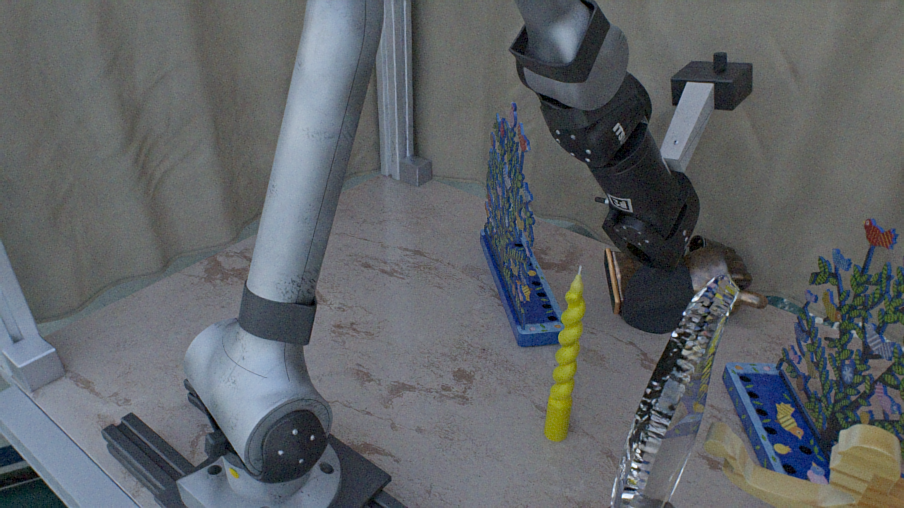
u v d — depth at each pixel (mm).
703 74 662
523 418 643
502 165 761
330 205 414
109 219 773
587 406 658
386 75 999
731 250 779
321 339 737
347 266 860
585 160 593
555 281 841
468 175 1065
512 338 744
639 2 758
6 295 646
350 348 725
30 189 679
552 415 603
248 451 419
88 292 778
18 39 632
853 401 544
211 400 447
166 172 806
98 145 726
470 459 600
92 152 728
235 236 903
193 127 795
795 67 688
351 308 785
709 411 655
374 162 1086
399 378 687
